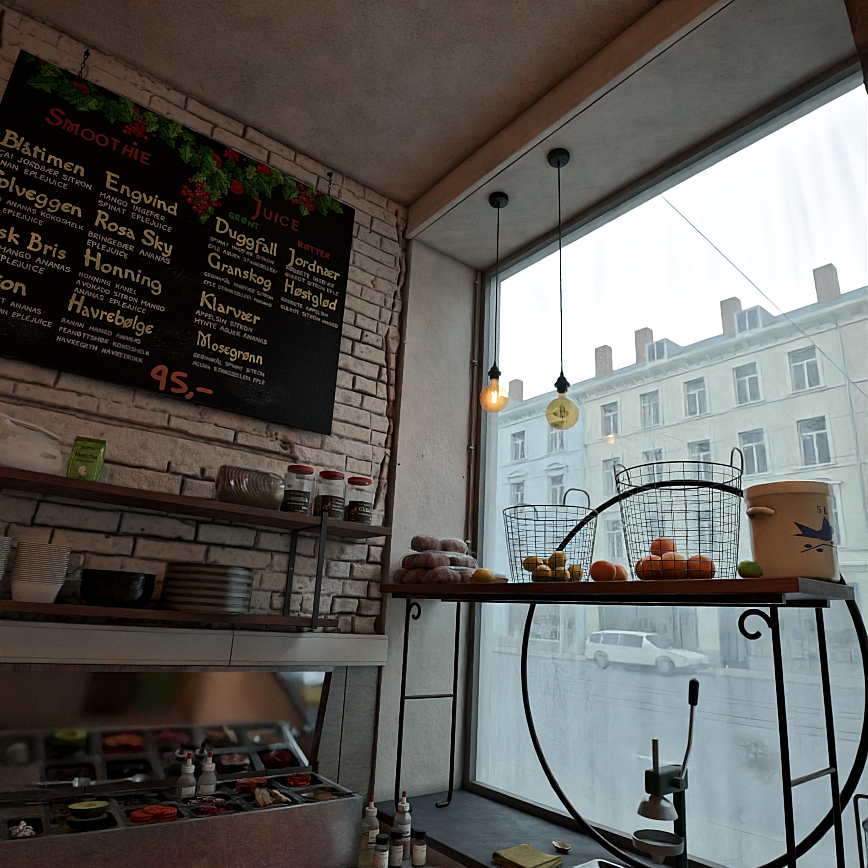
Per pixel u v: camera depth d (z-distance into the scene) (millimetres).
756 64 1981
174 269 2245
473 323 3226
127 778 1838
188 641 2014
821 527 1429
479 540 2902
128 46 2256
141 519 2056
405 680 2342
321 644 2308
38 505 1881
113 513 2006
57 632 1786
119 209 2157
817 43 1885
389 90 2421
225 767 2022
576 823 2135
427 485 2822
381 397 2802
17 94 2006
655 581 1540
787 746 1247
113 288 2094
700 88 2094
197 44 2242
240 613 1953
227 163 2468
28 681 1686
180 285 2248
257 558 2278
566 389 2152
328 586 2448
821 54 1922
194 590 1854
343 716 2361
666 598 1539
